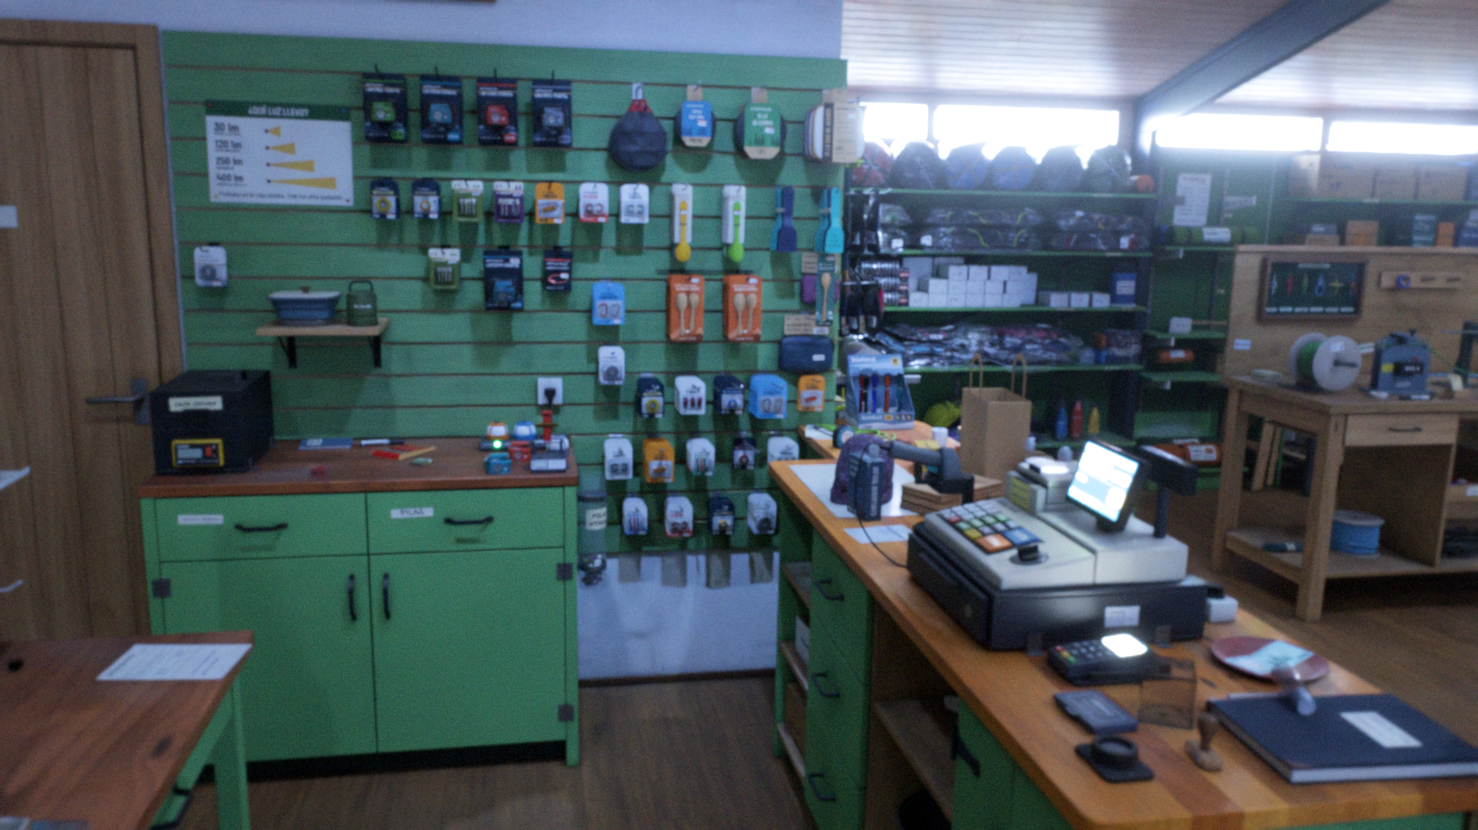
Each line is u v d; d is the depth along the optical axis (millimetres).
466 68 3352
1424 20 5370
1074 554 1942
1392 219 6854
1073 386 6679
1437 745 1571
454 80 3271
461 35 3351
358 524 3042
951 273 6059
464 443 3477
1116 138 6438
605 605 3777
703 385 3512
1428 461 4632
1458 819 1544
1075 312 6371
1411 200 6517
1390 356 4588
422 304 3461
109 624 3495
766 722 3587
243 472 3069
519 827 2971
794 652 3216
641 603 3799
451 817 3012
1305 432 4624
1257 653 1912
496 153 3415
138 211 3284
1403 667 4111
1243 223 6676
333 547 3042
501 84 3296
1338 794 1476
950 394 6547
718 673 3887
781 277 3649
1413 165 6496
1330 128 6669
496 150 3413
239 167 3289
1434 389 4735
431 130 3280
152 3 3186
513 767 3278
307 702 3111
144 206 3284
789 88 3549
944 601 2072
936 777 2089
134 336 3347
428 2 3317
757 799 3131
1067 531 2030
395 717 3165
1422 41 5635
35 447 3357
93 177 3245
